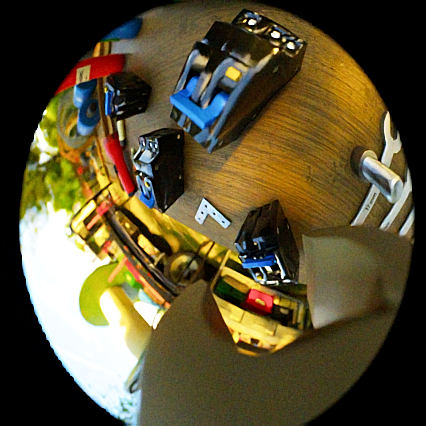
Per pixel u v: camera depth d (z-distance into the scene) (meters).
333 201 0.092
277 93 0.066
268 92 0.054
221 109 0.053
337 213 0.094
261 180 0.133
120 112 0.096
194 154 0.157
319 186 0.096
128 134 0.194
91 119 0.139
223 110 0.053
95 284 1.568
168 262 1.971
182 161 0.168
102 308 1.639
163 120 0.140
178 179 0.179
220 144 0.084
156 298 1.602
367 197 0.054
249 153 0.121
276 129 0.090
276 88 0.054
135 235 2.436
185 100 0.052
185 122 0.072
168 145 0.127
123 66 0.072
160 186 0.148
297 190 0.115
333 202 0.092
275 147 0.102
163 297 1.513
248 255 0.119
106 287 1.898
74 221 2.458
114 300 1.828
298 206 0.124
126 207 3.369
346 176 0.068
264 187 0.136
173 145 0.134
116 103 0.080
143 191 0.164
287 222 0.136
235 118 0.060
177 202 0.247
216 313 0.051
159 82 0.097
